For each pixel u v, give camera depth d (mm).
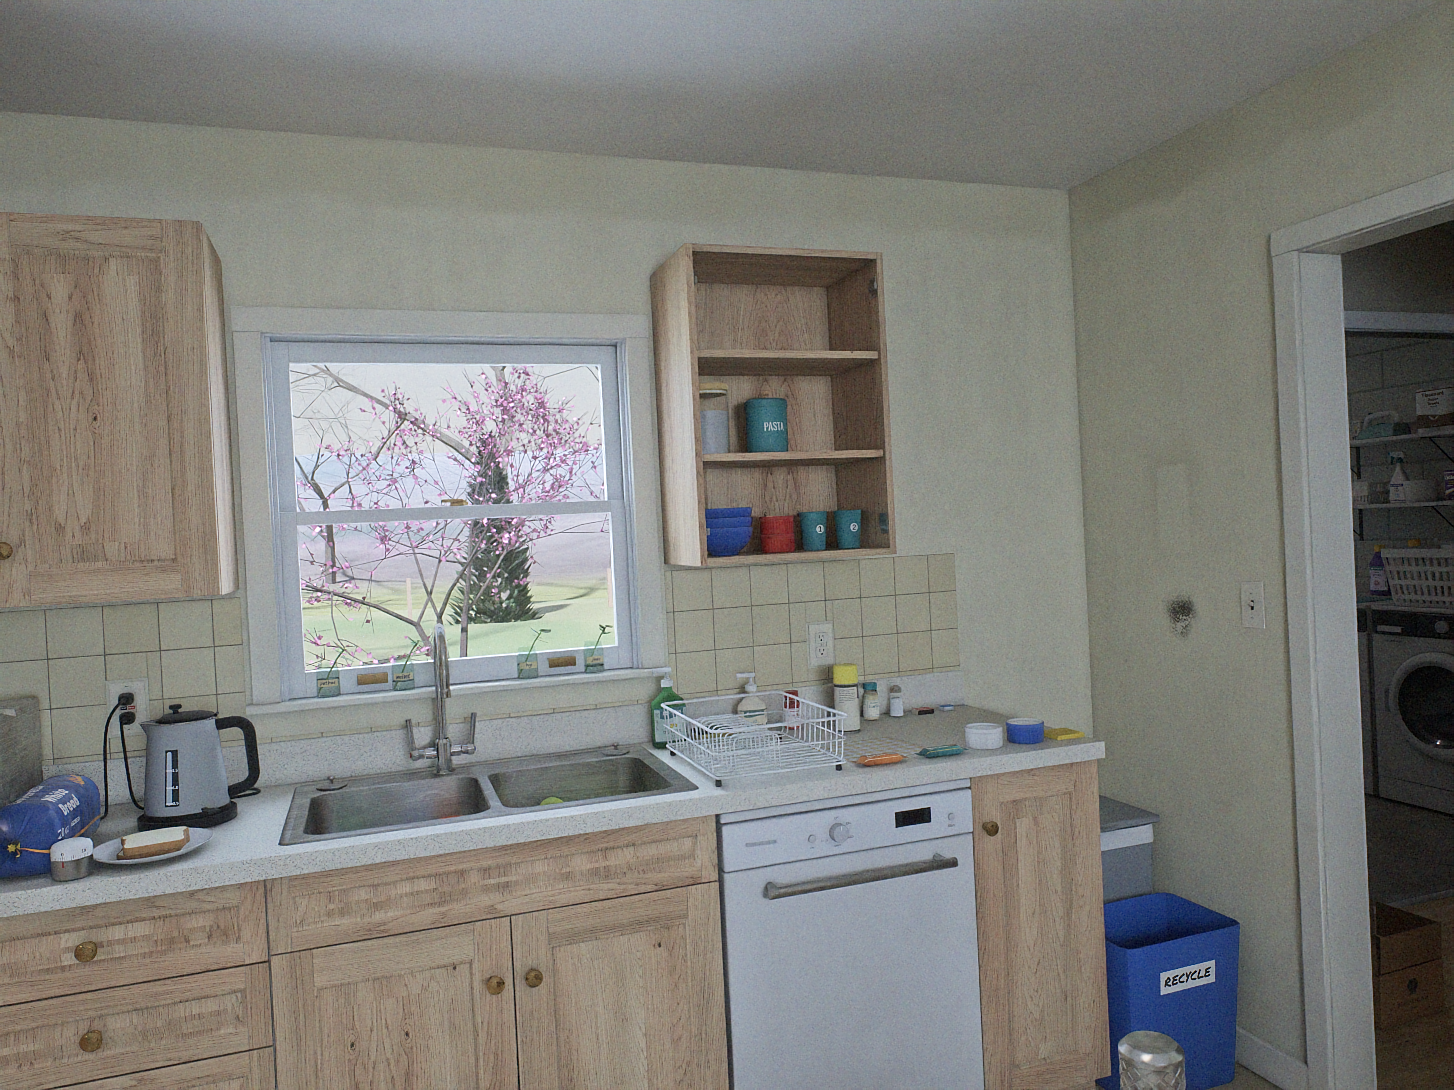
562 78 2242
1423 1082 2580
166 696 2363
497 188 2617
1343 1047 2451
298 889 1899
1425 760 4783
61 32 1943
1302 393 2427
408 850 1937
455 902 1993
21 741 2092
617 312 2718
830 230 2922
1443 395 5089
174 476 2087
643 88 2312
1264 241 2513
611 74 2234
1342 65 2293
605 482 2785
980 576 3077
